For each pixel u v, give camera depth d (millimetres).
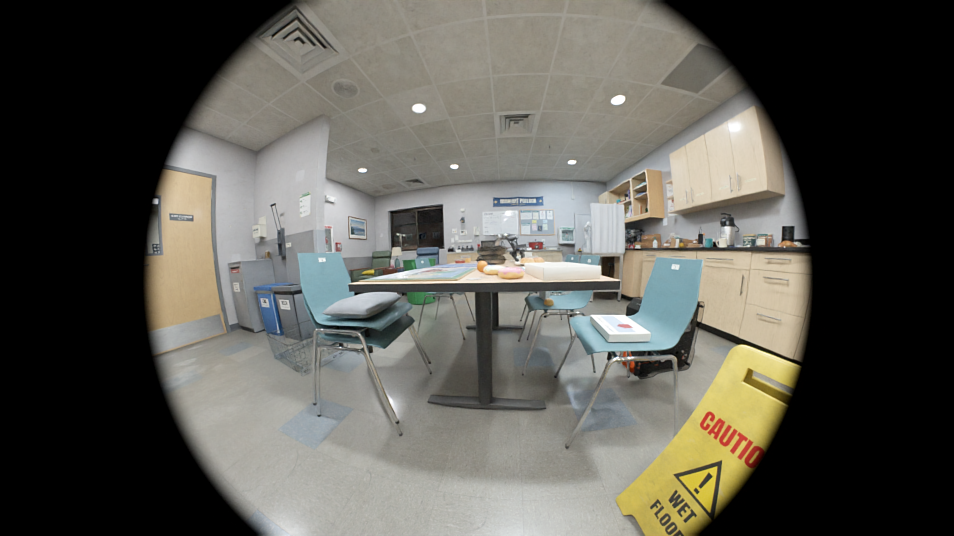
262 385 903
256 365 1105
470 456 657
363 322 796
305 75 1063
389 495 467
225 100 905
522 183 4541
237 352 1230
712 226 1608
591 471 524
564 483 501
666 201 2366
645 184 2515
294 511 328
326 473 496
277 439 574
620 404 836
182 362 853
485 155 3267
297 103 1341
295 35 699
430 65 1297
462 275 700
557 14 794
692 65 859
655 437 584
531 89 1632
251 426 588
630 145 2451
